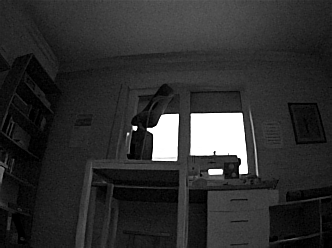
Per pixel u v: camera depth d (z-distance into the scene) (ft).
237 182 5.040
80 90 9.318
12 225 5.824
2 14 5.897
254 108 7.802
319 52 8.084
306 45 7.974
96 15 7.580
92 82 9.430
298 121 7.262
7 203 5.529
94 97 9.008
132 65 9.559
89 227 4.412
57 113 8.915
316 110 7.346
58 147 8.118
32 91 7.139
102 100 8.871
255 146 7.139
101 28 8.151
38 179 7.256
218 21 7.659
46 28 7.946
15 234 5.541
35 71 7.747
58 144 8.182
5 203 5.398
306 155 6.691
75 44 8.866
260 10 6.958
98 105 8.781
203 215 6.355
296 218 5.712
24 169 7.489
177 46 8.914
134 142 5.368
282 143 7.032
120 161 3.212
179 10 7.368
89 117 8.547
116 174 3.760
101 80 9.403
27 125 7.320
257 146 7.127
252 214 4.083
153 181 3.970
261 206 4.127
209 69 8.897
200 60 9.143
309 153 6.702
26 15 7.080
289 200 5.320
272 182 6.493
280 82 8.186
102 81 9.366
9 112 6.531
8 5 6.091
